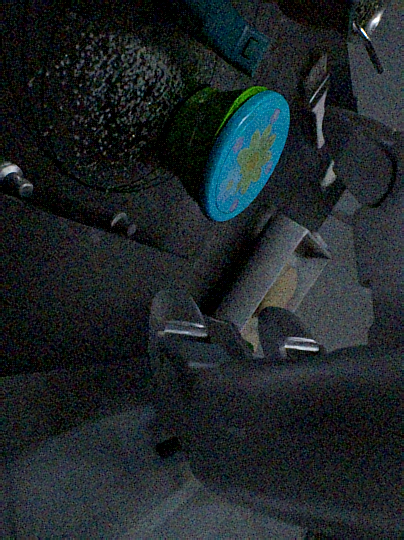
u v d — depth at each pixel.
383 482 0.080
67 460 0.347
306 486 0.089
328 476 0.086
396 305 0.105
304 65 0.613
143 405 0.482
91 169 0.397
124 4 0.328
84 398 0.406
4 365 0.339
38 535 0.290
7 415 0.323
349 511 0.083
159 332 0.186
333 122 0.145
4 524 0.275
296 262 1.194
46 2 0.281
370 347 0.095
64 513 0.317
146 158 0.450
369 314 2.001
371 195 0.120
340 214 2.089
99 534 0.247
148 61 0.378
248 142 0.429
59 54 0.309
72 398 0.393
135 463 0.415
